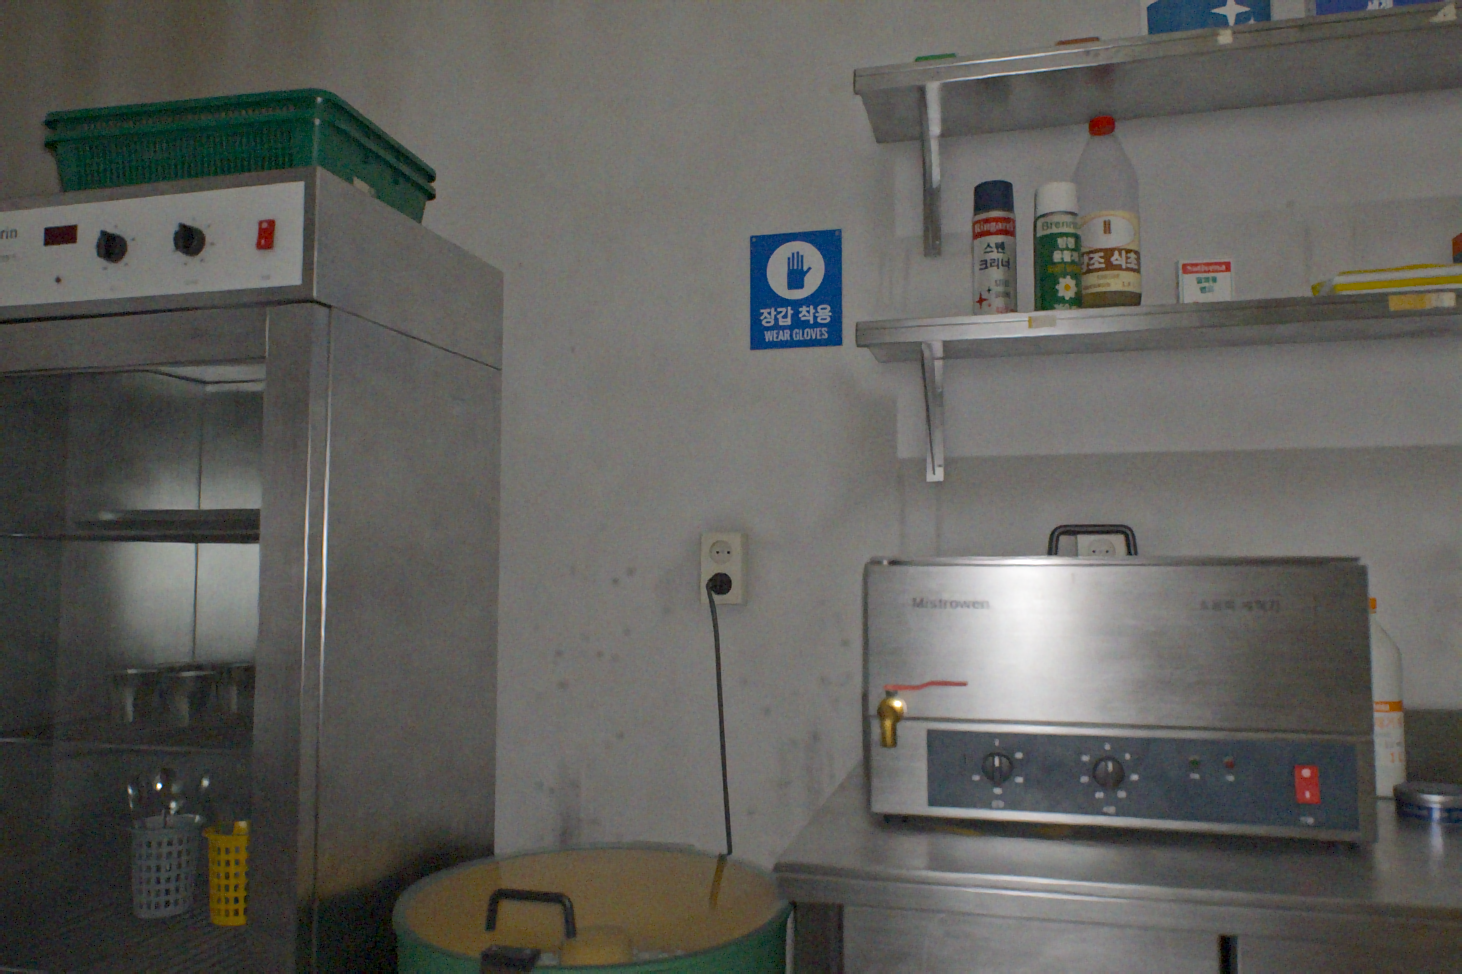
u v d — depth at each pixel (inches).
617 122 75.83
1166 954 40.97
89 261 55.53
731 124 73.69
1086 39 59.61
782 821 69.57
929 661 49.43
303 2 83.11
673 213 74.31
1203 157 65.91
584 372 75.16
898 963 43.41
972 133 69.09
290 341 52.23
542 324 76.21
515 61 78.17
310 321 52.03
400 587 58.83
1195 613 46.75
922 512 68.69
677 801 71.40
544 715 74.16
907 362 69.58
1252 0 61.02
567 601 74.31
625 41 76.10
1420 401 62.05
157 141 59.51
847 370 70.52
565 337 75.70
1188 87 62.44
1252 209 65.01
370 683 55.96
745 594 70.59
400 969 50.88
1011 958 42.35
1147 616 47.23
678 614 72.26
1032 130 68.60
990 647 48.80
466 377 66.31
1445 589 61.08
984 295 63.50
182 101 58.73
